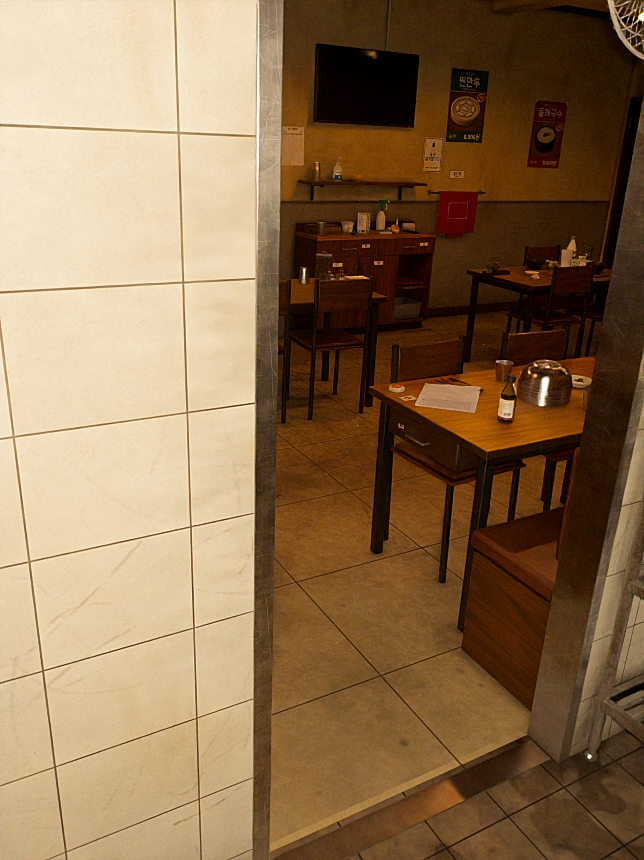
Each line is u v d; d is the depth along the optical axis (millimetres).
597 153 7653
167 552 1209
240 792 1487
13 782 1215
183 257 1053
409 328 6819
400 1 6039
